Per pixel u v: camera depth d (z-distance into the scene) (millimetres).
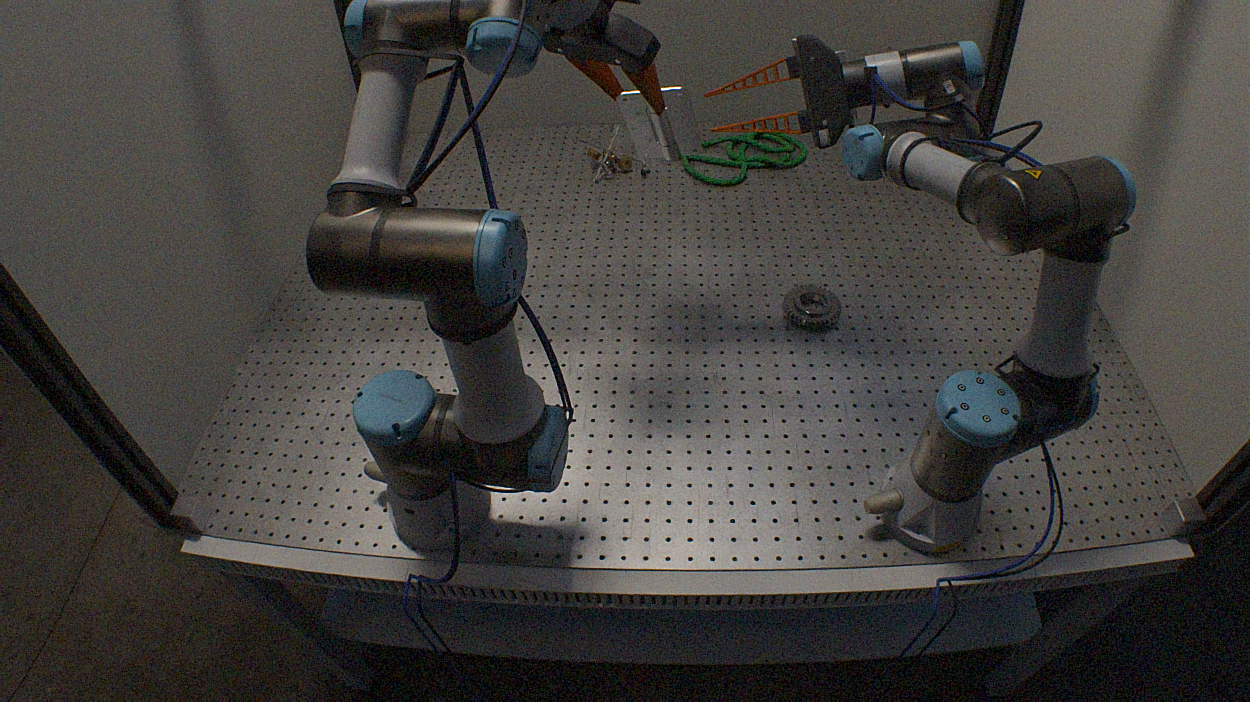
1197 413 759
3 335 533
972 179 581
